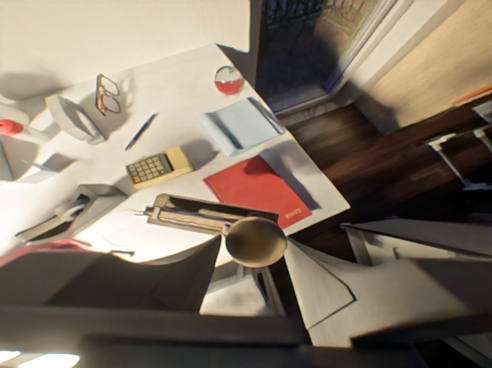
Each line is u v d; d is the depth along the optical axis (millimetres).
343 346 52
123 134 358
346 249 1034
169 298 56
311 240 1042
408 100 956
